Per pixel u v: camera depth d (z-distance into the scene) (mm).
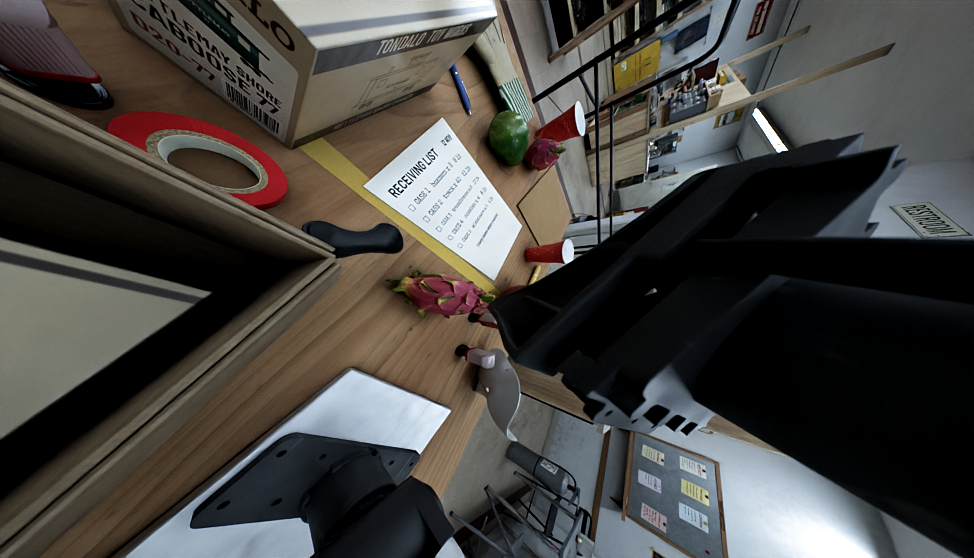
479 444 1684
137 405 58
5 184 97
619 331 61
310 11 94
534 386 1594
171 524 135
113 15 115
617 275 54
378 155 229
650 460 2349
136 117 113
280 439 171
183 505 139
